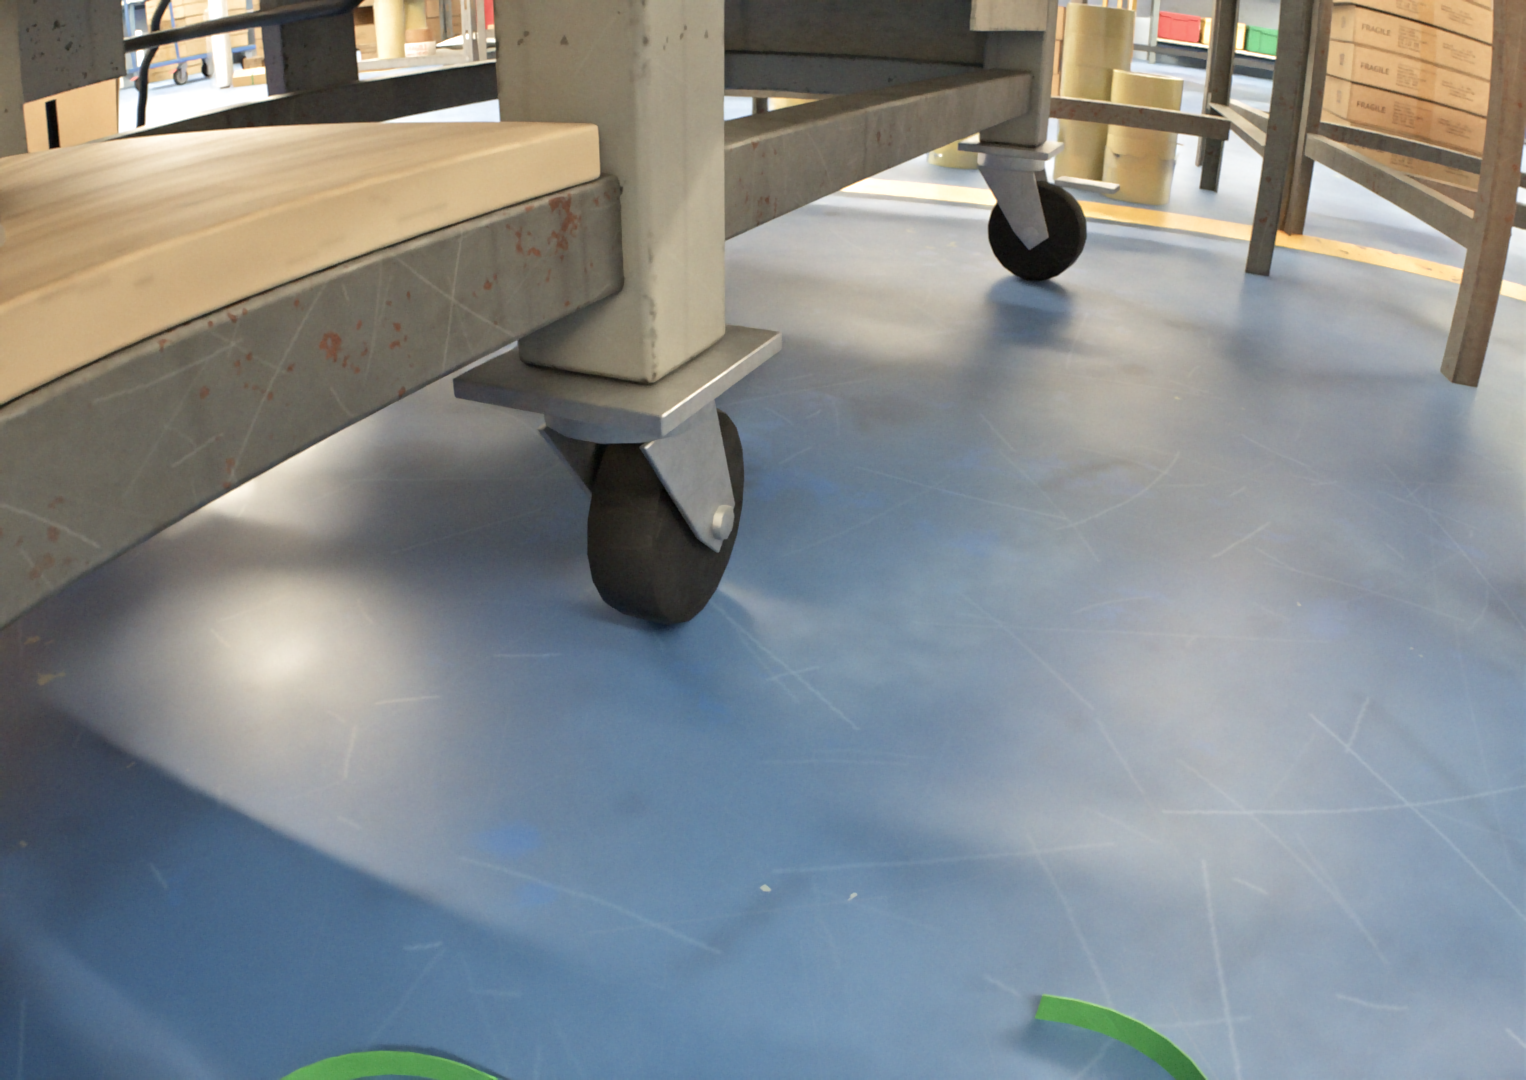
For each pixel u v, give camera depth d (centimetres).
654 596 42.6
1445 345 90.4
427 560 52.0
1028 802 37.1
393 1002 29.2
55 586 17.2
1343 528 55.9
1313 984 29.2
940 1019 29.1
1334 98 240.0
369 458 62.8
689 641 46.0
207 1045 27.1
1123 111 130.4
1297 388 76.2
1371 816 35.6
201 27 78.9
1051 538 54.3
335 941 31.1
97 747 38.6
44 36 67.1
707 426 41.7
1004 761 39.1
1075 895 33.1
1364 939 30.6
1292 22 93.5
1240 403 72.7
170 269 18.0
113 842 34.0
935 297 94.0
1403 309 101.1
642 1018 29.1
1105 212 134.7
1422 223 156.5
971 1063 27.7
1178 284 102.2
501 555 52.4
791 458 62.7
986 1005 29.5
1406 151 147.0
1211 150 156.4
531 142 27.5
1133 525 55.7
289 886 33.0
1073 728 40.7
